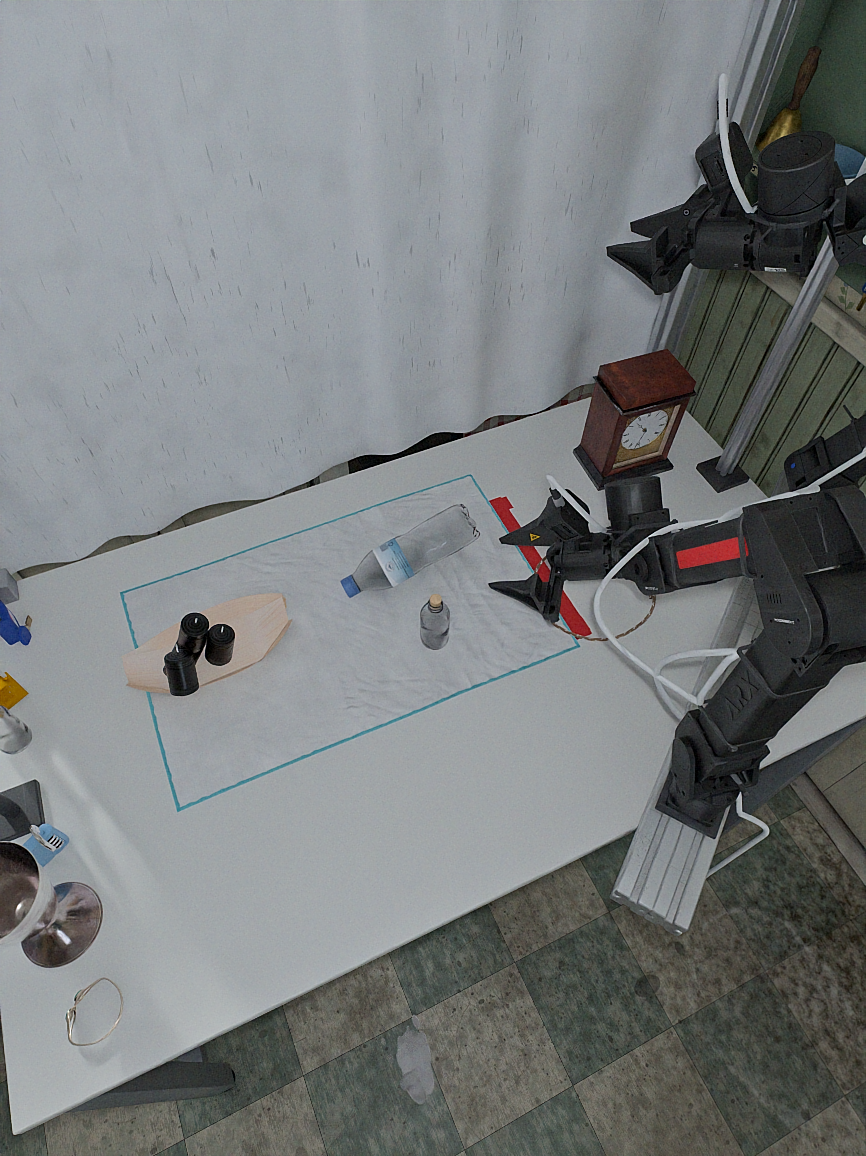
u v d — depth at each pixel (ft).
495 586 2.977
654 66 2.862
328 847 2.743
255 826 2.786
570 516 2.652
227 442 3.373
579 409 4.106
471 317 3.393
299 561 3.492
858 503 1.764
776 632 1.772
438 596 2.985
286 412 3.364
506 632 3.276
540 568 3.479
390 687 3.118
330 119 2.508
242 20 2.164
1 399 2.742
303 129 2.493
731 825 4.921
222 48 2.185
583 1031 4.641
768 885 5.146
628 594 3.400
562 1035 4.628
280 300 2.919
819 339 4.054
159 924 2.590
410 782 2.887
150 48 2.101
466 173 2.847
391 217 2.843
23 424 2.868
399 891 2.657
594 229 3.309
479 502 3.708
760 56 2.786
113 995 2.464
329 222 2.796
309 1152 4.289
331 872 2.693
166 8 2.049
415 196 2.842
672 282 2.449
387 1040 4.607
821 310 3.924
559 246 3.266
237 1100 4.427
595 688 3.124
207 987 2.480
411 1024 4.657
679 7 2.720
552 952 4.896
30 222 2.332
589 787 2.880
